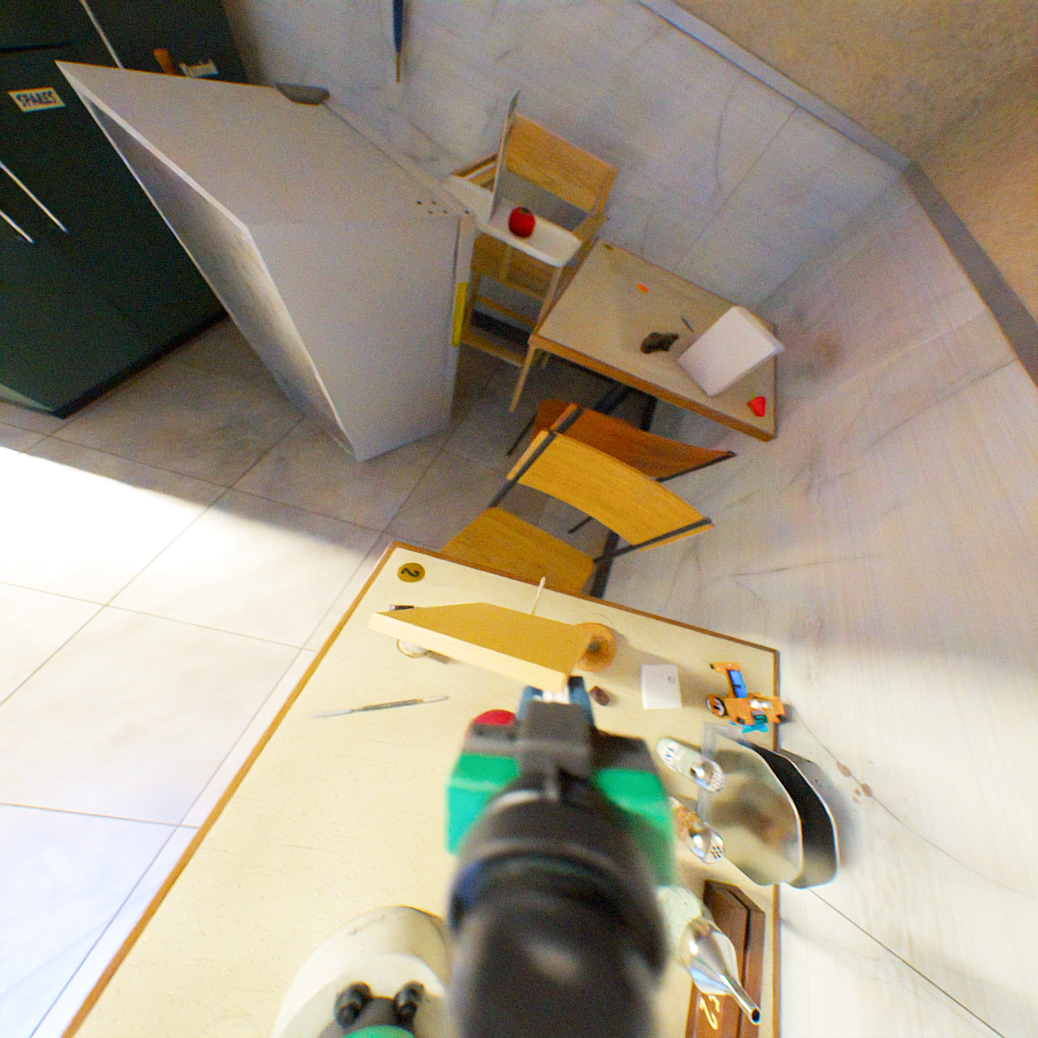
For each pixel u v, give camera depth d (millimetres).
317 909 290
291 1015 237
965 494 441
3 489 905
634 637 479
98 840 717
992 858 298
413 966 262
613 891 73
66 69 461
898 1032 297
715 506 889
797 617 555
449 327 855
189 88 521
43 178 718
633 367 739
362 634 382
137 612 885
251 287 608
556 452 564
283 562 1029
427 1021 253
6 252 723
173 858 737
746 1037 310
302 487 1136
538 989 55
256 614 957
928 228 716
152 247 944
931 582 427
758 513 743
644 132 927
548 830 79
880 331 694
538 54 845
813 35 729
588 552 1363
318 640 976
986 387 479
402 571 421
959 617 390
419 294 702
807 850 345
